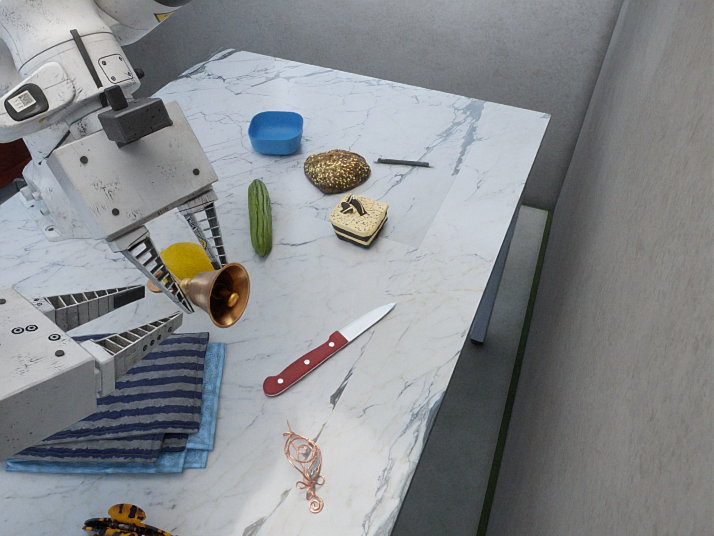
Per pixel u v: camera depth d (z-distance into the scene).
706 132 0.418
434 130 1.084
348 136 1.072
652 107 0.665
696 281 0.352
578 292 0.859
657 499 0.318
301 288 0.799
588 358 0.636
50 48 0.448
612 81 1.221
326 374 0.697
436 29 1.771
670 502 0.299
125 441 0.607
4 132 0.444
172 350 0.686
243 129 1.094
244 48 2.090
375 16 1.816
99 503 0.588
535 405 1.010
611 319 0.571
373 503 0.585
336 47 1.945
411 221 0.898
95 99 0.473
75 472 0.607
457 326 0.748
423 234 0.876
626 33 1.201
